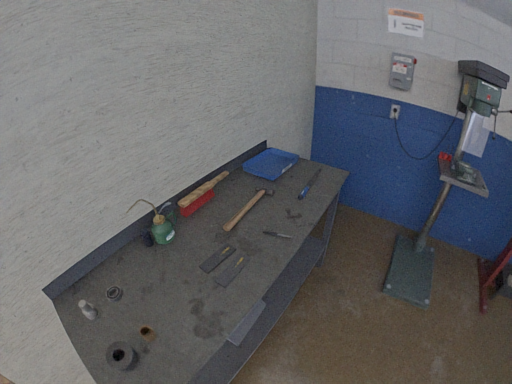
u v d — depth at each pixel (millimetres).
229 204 1087
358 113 1849
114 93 656
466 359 896
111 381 436
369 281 1617
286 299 1303
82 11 432
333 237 2037
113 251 837
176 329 596
